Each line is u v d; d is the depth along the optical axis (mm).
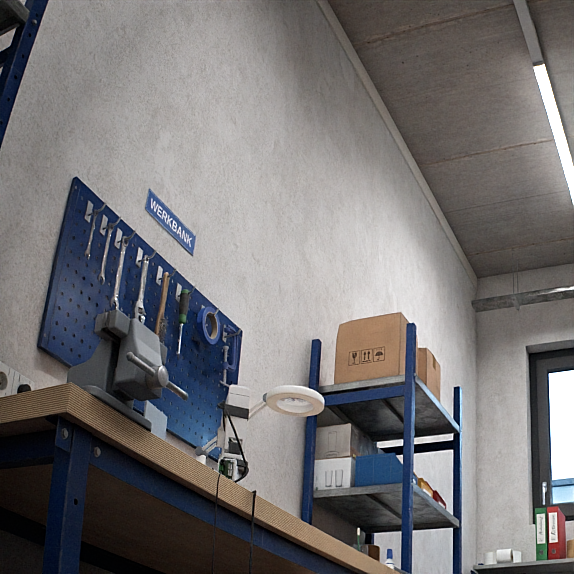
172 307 2431
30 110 1798
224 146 2834
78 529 1048
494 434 6028
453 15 3976
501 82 4450
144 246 2293
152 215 2365
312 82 3649
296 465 3236
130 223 2252
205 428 2571
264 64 3171
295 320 3336
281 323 3210
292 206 3378
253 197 3041
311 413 2383
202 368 2583
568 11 3934
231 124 2889
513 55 4249
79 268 1980
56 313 1878
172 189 2487
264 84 3167
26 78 1778
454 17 3993
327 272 3693
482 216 5691
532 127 4810
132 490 1384
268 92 3201
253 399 2941
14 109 1737
